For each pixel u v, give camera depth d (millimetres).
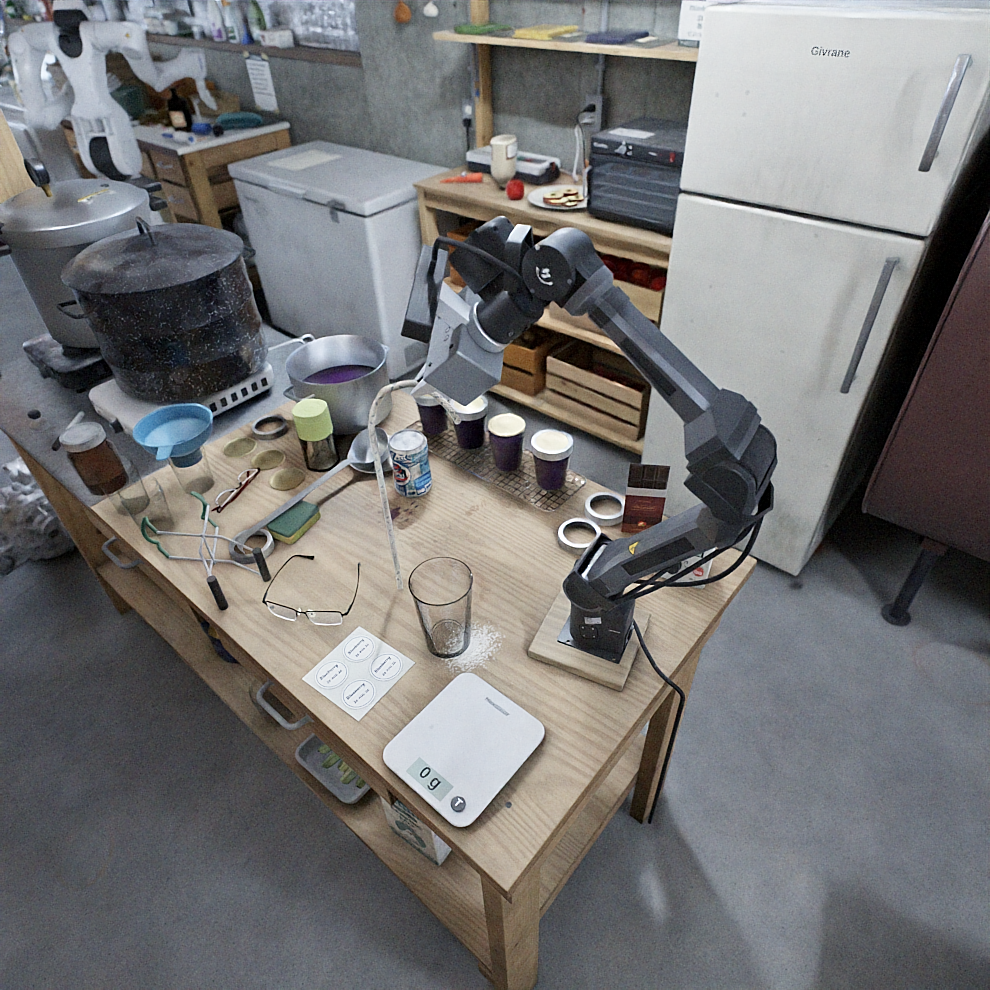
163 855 1606
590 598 875
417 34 2800
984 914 1457
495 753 847
